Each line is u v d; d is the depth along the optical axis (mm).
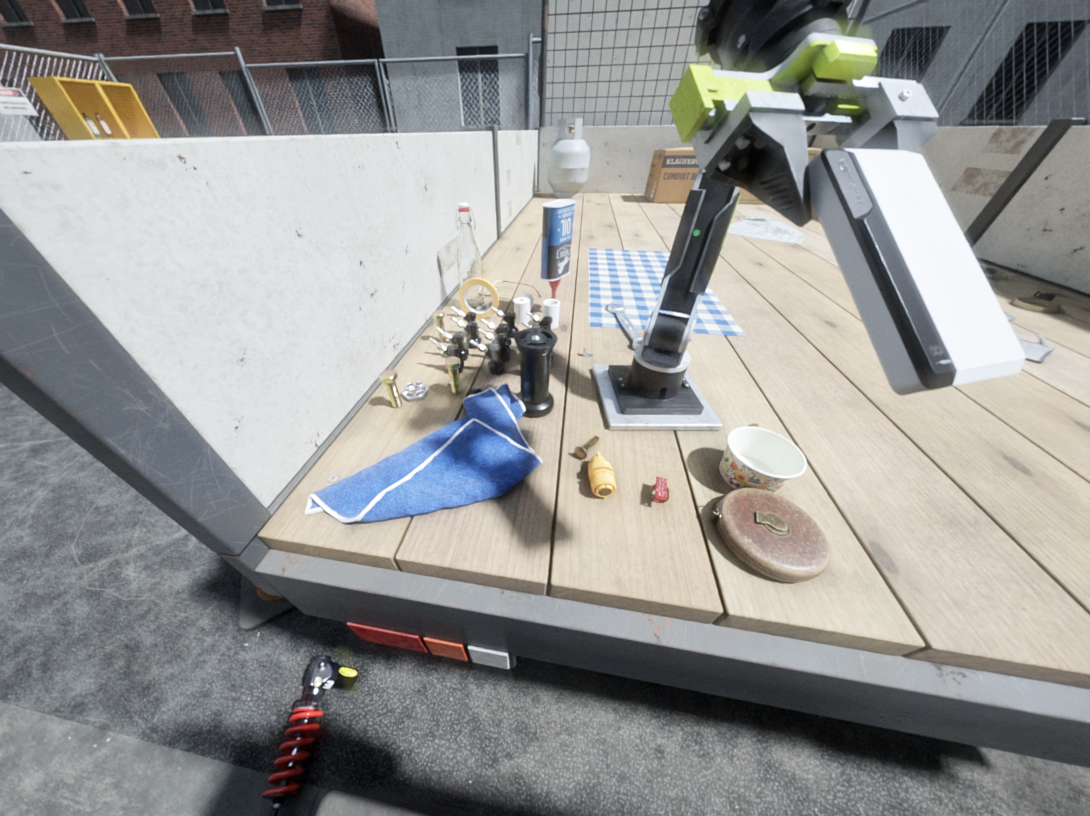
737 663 368
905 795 827
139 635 1103
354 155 559
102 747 903
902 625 349
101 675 1023
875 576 388
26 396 251
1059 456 526
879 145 217
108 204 275
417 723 935
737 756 881
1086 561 399
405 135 709
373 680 1008
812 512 453
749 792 833
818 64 197
